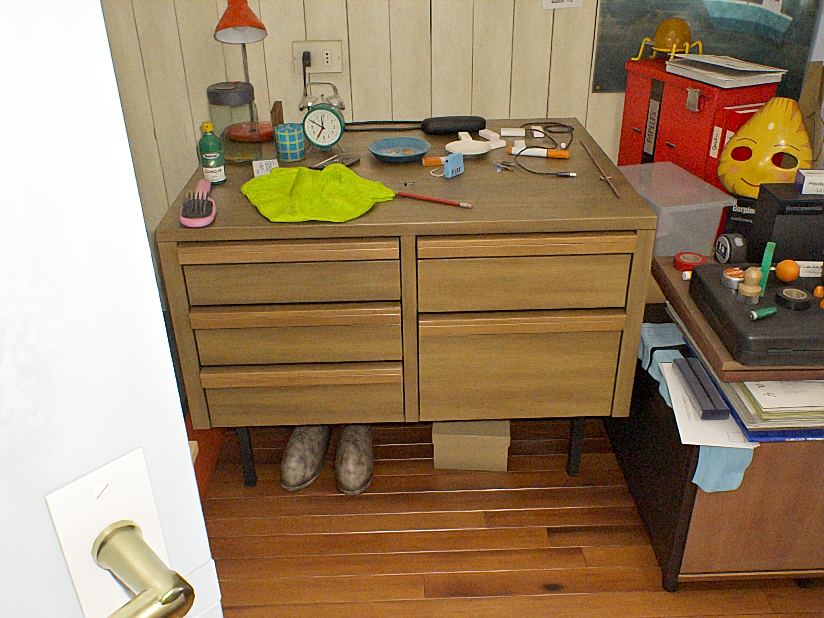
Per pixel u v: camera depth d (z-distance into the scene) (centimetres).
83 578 39.0
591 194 148.6
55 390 34.8
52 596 38.3
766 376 123.9
